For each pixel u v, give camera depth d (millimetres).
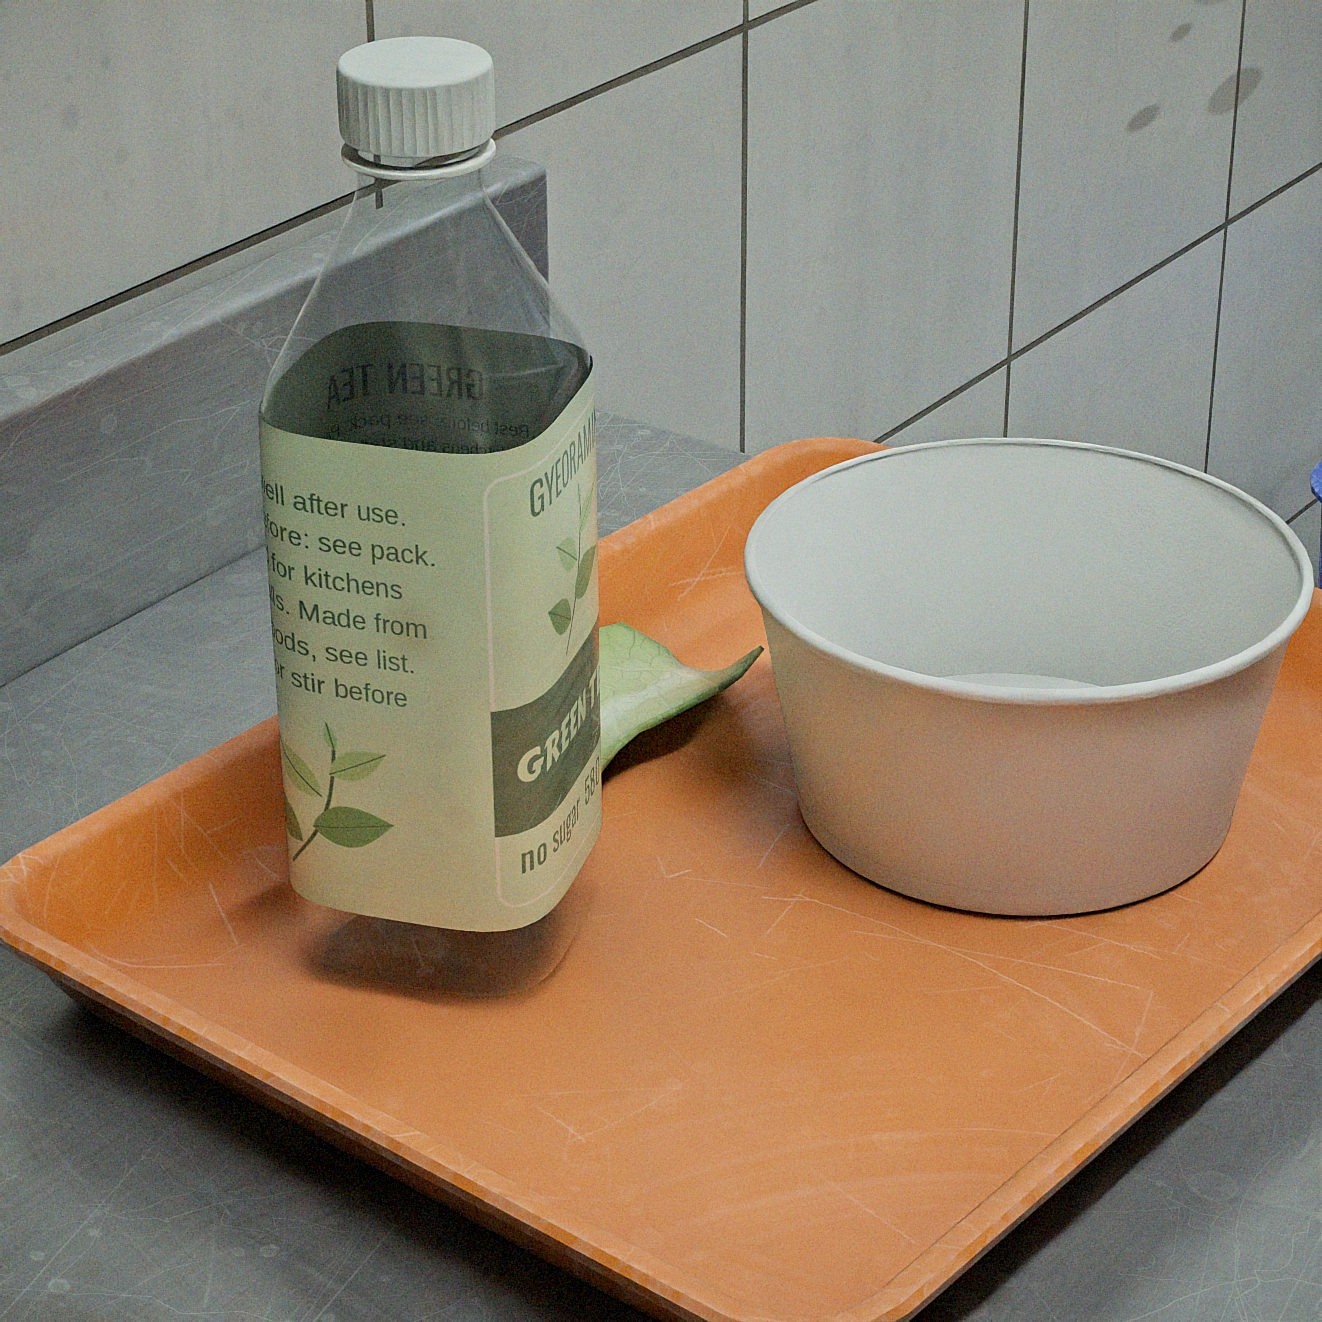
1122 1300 657
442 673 700
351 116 665
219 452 932
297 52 954
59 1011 749
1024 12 1304
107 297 918
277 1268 667
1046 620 863
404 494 681
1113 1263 667
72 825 764
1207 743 758
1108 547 851
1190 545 836
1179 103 1443
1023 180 1344
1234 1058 730
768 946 767
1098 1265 667
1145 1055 727
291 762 728
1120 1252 670
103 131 897
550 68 1057
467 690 701
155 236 927
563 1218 634
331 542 693
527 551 690
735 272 1184
